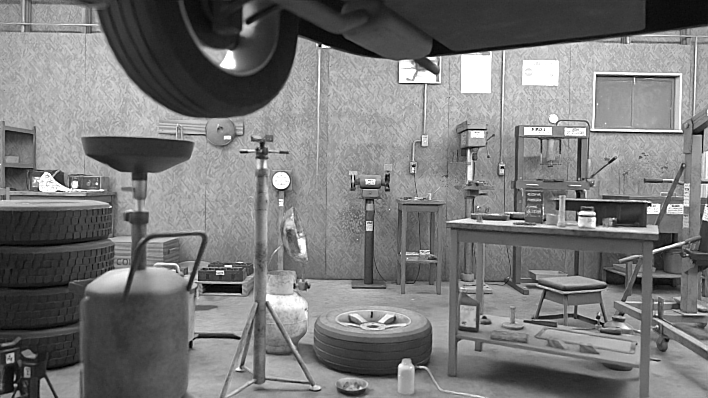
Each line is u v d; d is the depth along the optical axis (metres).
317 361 2.905
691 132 3.379
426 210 4.691
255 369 2.486
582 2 1.592
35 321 2.654
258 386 2.539
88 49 5.262
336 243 5.319
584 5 1.619
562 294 3.232
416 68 5.338
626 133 5.316
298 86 5.284
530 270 5.136
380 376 2.697
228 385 2.314
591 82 5.303
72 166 5.285
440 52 2.381
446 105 5.298
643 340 2.279
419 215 5.319
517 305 4.332
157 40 1.311
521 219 2.931
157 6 1.291
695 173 3.392
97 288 1.917
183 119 5.283
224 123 5.239
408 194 5.314
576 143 5.315
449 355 2.716
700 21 1.889
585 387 2.596
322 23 1.414
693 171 3.391
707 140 5.323
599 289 3.275
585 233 2.371
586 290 3.237
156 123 5.282
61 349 2.714
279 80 1.712
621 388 2.591
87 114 5.275
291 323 2.985
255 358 2.485
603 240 2.357
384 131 5.299
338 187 5.307
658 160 5.324
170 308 1.964
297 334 3.013
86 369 1.937
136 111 5.278
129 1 1.281
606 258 5.245
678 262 4.887
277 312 2.966
